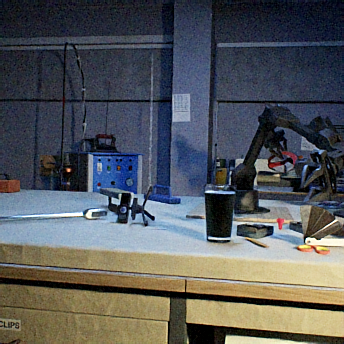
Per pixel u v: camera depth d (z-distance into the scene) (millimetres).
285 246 1121
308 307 1004
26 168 4112
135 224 1392
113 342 1088
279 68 3630
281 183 3722
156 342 1069
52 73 3965
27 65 4004
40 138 4074
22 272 1063
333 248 1109
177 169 3443
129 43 3803
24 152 4107
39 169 4090
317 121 1731
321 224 1113
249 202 1629
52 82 3973
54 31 3916
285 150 2064
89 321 1096
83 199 2042
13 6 3890
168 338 1174
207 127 3387
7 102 4112
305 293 951
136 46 3806
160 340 1067
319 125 1718
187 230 1312
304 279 973
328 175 1197
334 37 3518
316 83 3587
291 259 985
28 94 4011
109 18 3825
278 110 1490
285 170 3584
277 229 1368
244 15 3629
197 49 3371
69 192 2347
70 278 1042
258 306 1024
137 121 3909
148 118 3890
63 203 1877
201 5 3350
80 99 3935
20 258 1088
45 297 1114
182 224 1417
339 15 3504
